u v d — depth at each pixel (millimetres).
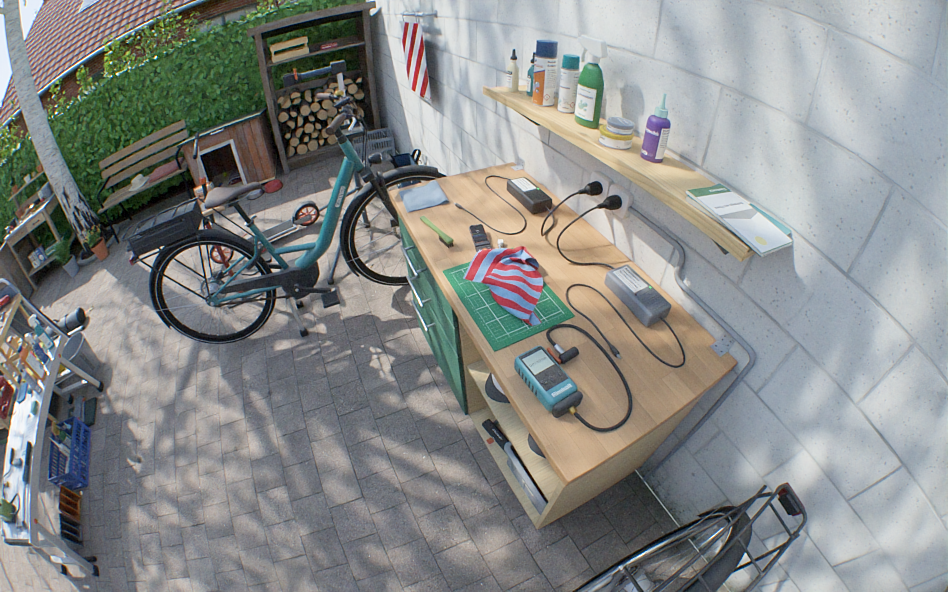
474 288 971
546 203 1221
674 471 1154
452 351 1236
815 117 466
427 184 1350
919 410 361
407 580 1046
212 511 1090
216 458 1282
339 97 1451
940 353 320
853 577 449
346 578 1017
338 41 3136
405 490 1321
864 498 470
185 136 2739
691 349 836
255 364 1702
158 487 1082
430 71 2058
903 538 337
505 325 883
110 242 2472
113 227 2667
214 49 2552
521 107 1014
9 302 820
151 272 1250
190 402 1468
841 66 375
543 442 674
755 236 553
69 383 1308
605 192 1060
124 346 1645
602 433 686
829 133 452
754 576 817
